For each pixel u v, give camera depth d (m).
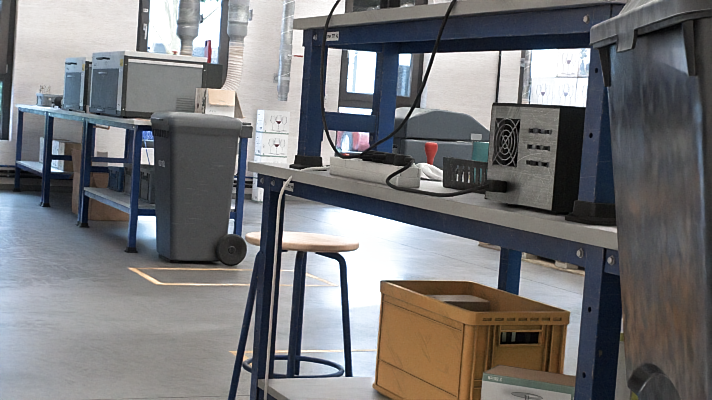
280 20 13.257
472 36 2.282
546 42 2.468
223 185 7.651
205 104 8.179
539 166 2.088
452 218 2.283
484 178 2.496
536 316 2.763
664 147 1.288
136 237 8.897
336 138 13.792
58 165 11.159
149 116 8.411
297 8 13.324
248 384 4.460
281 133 12.999
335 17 2.796
